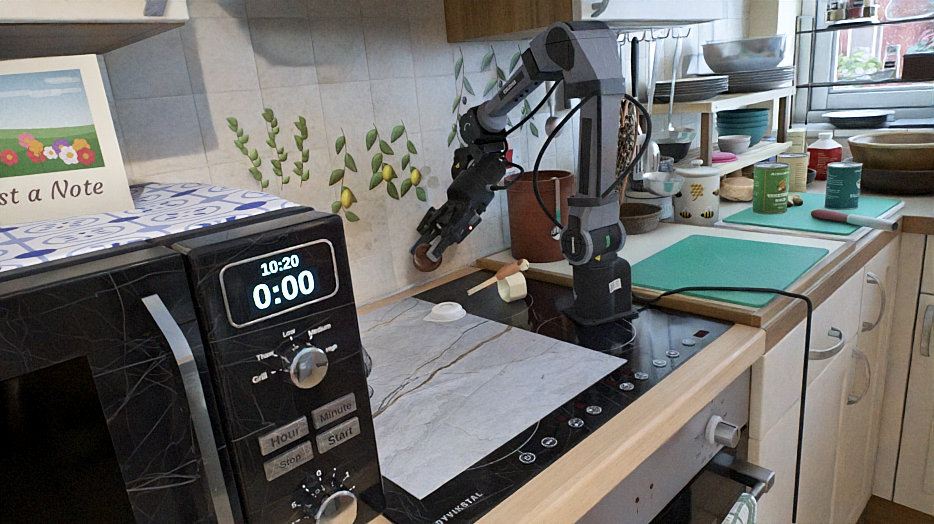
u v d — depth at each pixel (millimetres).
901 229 1387
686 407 720
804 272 1019
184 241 419
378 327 991
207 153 890
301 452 467
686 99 1555
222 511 380
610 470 616
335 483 489
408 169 1150
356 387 499
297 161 990
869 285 1255
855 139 1705
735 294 943
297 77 970
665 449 738
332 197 1045
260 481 450
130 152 820
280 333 444
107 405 370
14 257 401
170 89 843
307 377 443
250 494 446
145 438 388
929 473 1500
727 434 799
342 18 1011
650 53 1342
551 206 1172
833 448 1265
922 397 1462
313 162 1011
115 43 671
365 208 1096
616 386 742
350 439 502
